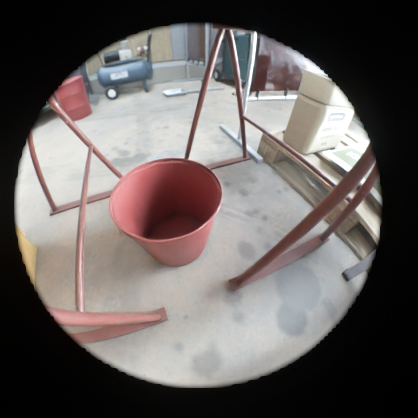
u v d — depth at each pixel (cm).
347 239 58.5
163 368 37.0
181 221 67.6
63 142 118.9
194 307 47.7
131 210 50.7
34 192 81.7
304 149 70.7
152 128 125.2
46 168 96.5
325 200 25.9
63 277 52.4
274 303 47.6
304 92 59.4
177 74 229.2
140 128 126.1
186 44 195.0
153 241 33.0
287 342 40.1
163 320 44.3
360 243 56.6
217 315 46.1
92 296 49.0
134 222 52.0
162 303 48.4
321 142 69.6
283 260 55.4
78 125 139.5
